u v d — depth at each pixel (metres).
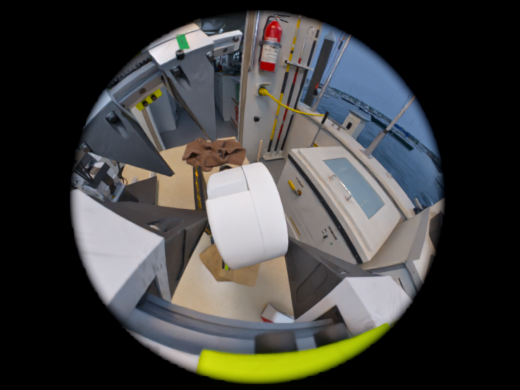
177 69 0.051
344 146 0.903
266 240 0.067
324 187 0.577
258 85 0.884
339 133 0.919
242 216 0.064
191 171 0.459
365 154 0.781
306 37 0.593
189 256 0.056
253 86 0.911
